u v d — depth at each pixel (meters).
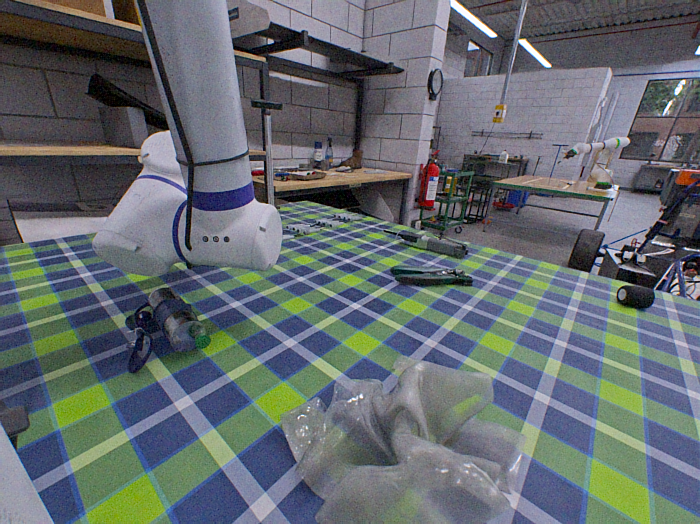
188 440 0.347
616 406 0.429
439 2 2.210
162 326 0.475
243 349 0.496
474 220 5.028
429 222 4.134
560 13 9.178
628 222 5.683
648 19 9.216
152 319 0.557
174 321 0.460
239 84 2.019
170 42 0.292
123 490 0.296
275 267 0.802
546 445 0.367
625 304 0.707
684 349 0.566
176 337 0.438
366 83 2.761
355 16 2.544
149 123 1.530
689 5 8.103
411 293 0.710
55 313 0.557
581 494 0.317
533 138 8.211
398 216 2.884
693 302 0.751
